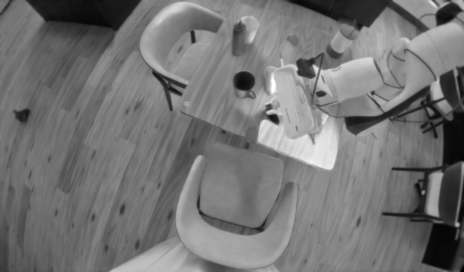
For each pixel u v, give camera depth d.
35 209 1.311
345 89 0.393
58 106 1.571
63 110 1.561
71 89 1.615
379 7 1.401
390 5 1.951
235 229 1.350
